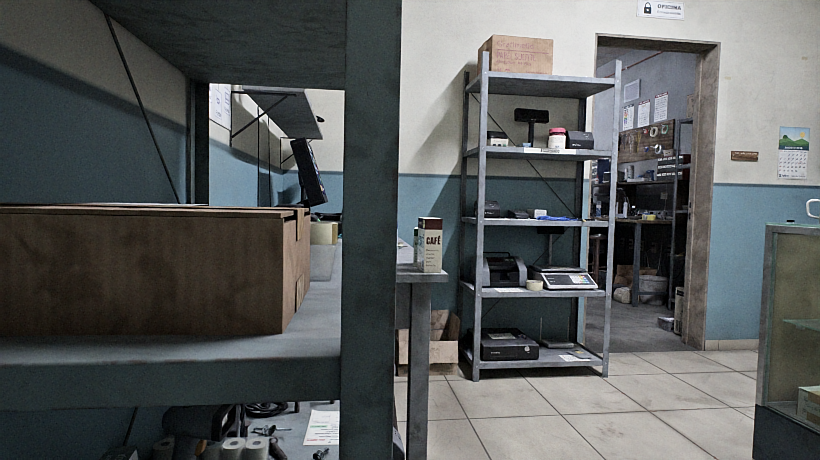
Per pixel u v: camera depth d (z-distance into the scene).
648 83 5.396
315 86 1.124
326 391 0.299
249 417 1.050
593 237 5.291
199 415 0.694
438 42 2.850
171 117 0.999
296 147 1.941
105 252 0.329
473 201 2.931
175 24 0.733
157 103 0.925
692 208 3.295
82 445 0.677
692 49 3.211
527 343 2.659
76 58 0.646
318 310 0.419
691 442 1.961
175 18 0.708
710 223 3.162
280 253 0.341
